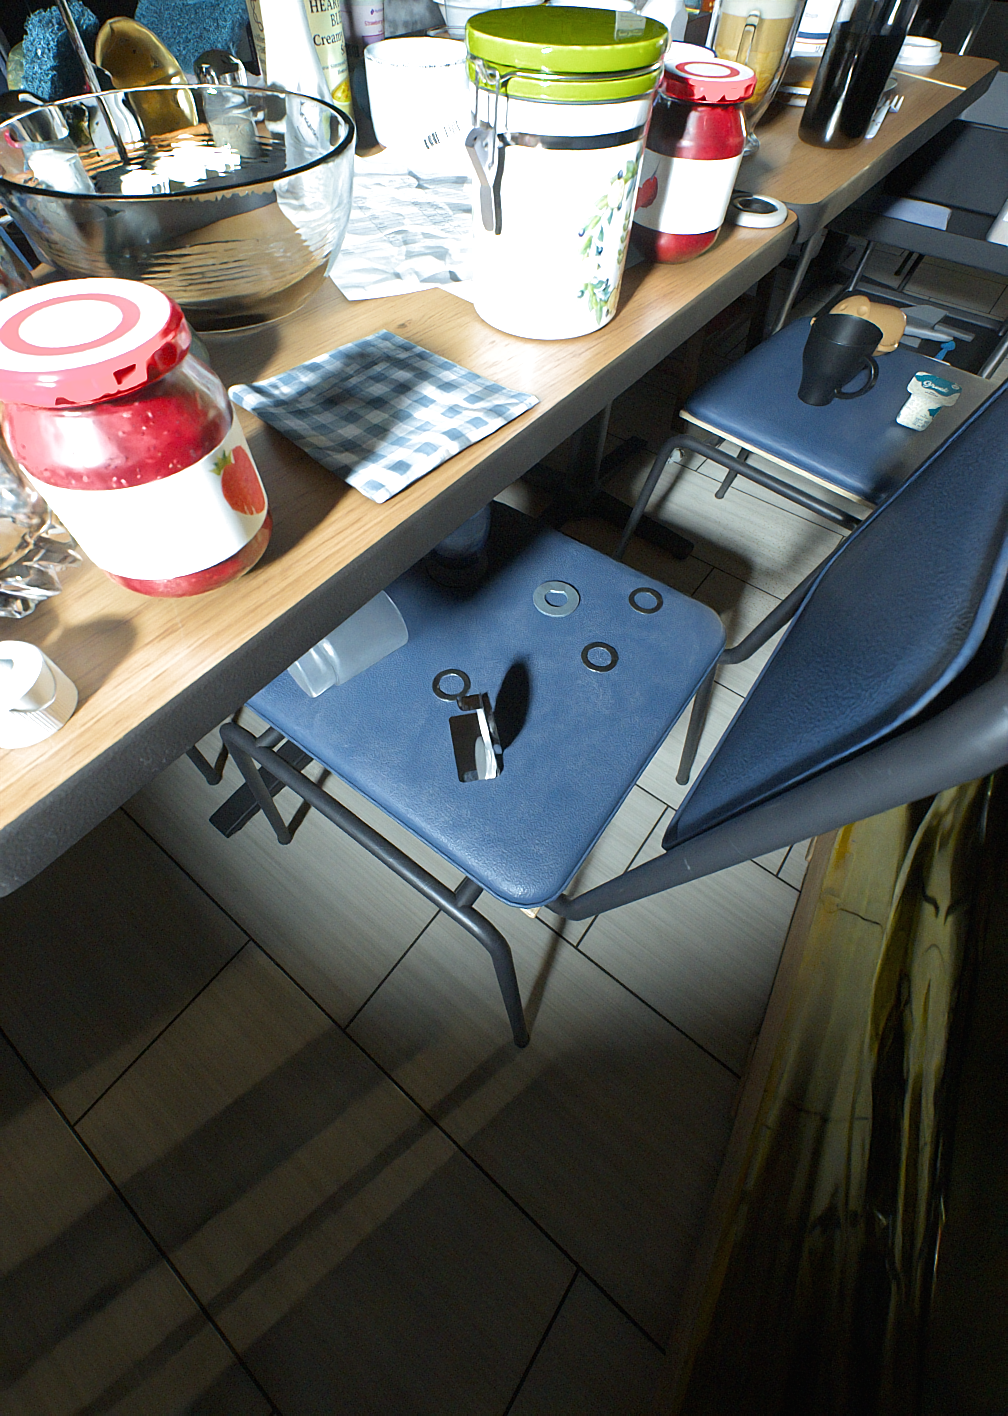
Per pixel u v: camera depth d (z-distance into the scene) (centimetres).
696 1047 80.7
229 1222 70.0
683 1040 81.2
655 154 39.2
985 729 14.7
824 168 57.9
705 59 39.0
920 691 18.6
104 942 86.9
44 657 21.1
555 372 36.1
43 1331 64.8
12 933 87.4
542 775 53.0
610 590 65.7
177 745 23.7
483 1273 67.9
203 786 100.9
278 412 31.5
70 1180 71.9
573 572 67.2
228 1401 62.2
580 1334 65.3
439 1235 69.7
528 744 54.6
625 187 32.6
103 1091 76.9
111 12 154.7
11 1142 73.8
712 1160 74.0
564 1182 72.6
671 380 175.5
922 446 81.7
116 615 24.8
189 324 31.4
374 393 33.7
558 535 71.1
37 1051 79.2
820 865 87.5
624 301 41.5
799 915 86.0
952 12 248.1
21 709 20.2
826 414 85.5
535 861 48.9
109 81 46.5
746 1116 71.5
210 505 21.4
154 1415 61.6
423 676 58.6
